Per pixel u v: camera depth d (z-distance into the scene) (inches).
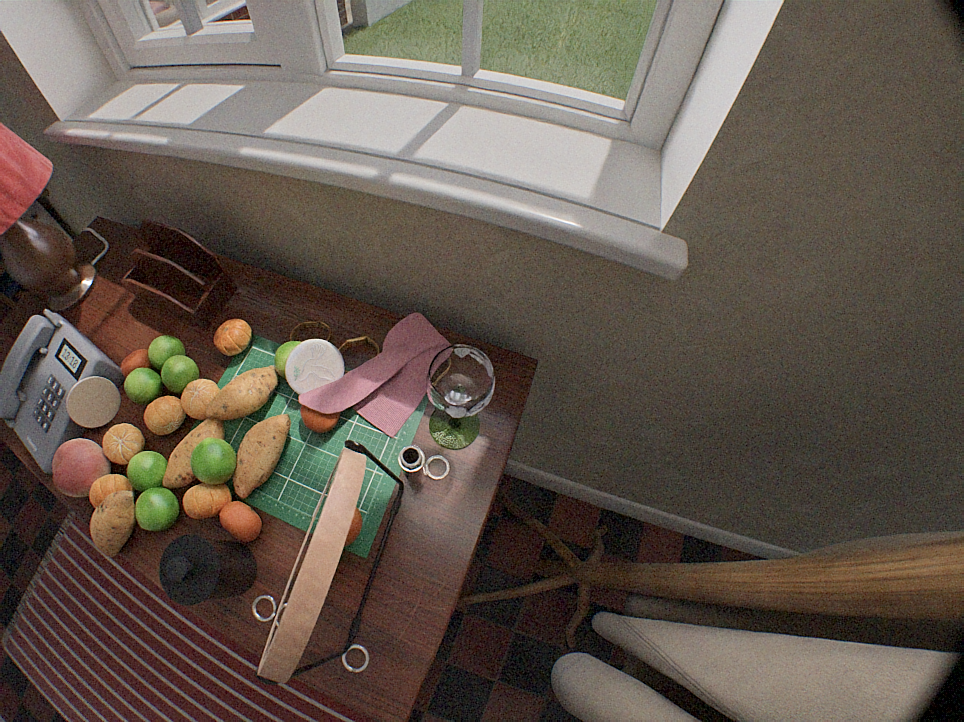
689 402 20.63
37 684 31.85
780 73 7.21
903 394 12.41
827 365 13.67
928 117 5.74
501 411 19.83
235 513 15.57
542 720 32.47
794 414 17.22
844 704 4.72
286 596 10.83
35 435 18.29
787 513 27.44
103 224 29.50
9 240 19.14
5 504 44.37
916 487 16.60
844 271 10.25
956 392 10.62
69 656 34.33
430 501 17.64
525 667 35.64
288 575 15.95
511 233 16.20
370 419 19.54
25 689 31.35
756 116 8.36
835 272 10.47
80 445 16.57
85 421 18.60
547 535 31.85
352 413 19.91
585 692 13.21
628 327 17.87
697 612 13.42
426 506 17.52
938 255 7.84
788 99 7.57
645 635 13.30
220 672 35.21
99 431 19.60
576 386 24.42
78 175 27.81
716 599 11.51
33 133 24.62
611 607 38.37
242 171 19.54
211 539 14.11
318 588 7.94
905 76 5.49
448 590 15.55
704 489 29.97
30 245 20.11
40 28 17.41
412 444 19.10
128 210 29.53
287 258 25.58
